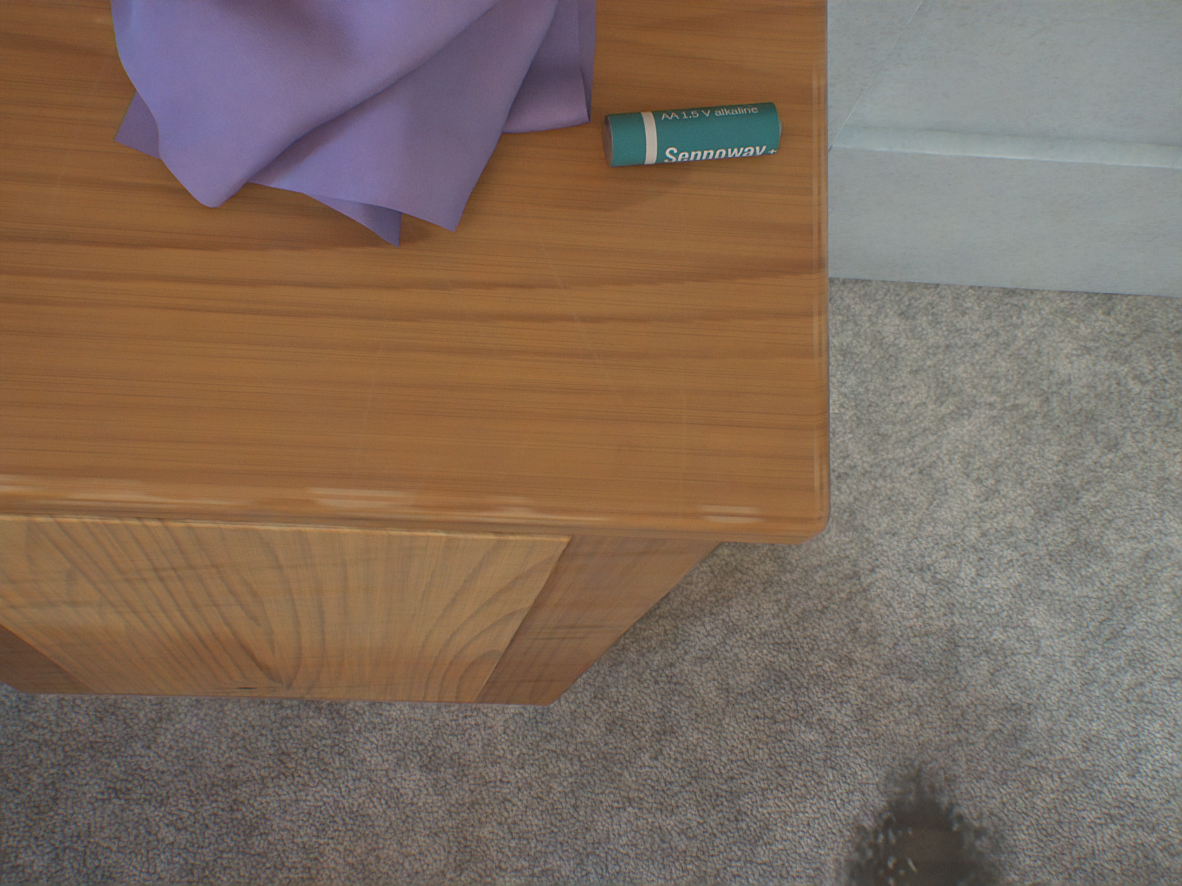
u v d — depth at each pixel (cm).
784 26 54.0
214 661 90.4
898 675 125.6
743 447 50.7
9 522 55.9
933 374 131.3
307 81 47.4
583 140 52.3
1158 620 129.0
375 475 49.2
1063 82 102.6
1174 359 134.0
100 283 49.5
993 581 128.1
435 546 58.8
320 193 49.3
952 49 98.8
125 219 50.0
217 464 48.7
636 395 50.7
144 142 50.5
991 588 128.0
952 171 111.6
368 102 49.1
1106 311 134.2
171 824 117.1
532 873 119.2
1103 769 125.9
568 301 51.1
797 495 50.6
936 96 104.5
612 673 123.0
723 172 52.6
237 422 49.0
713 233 52.1
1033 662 127.1
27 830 115.9
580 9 53.1
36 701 117.8
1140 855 124.8
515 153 51.9
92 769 117.2
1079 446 131.4
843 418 129.6
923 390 130.9
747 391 51.1
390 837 118.6
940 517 128.7
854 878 121.8
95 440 48.4
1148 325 134.4
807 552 126.8
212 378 49.2
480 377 50.2
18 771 116.7
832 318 131.3
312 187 49.5
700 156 51.7
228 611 73.7
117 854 116.2
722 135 51.4
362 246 50.7
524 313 50.8
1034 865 123.7
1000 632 127.3
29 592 69.4
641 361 50.9
